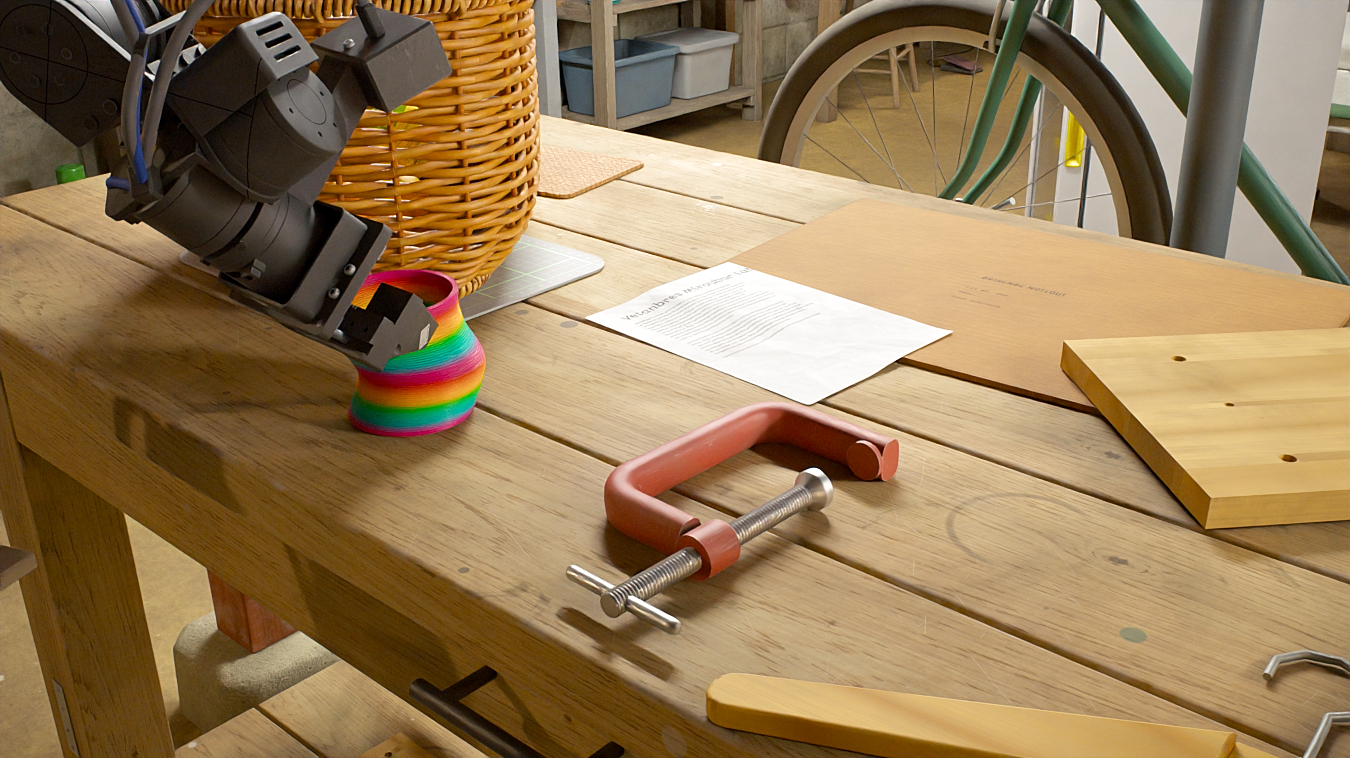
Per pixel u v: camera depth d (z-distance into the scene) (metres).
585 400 0.833
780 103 1.985
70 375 0.895
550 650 0.606
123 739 1.365
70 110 0.654
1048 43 1.673
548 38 4.090
